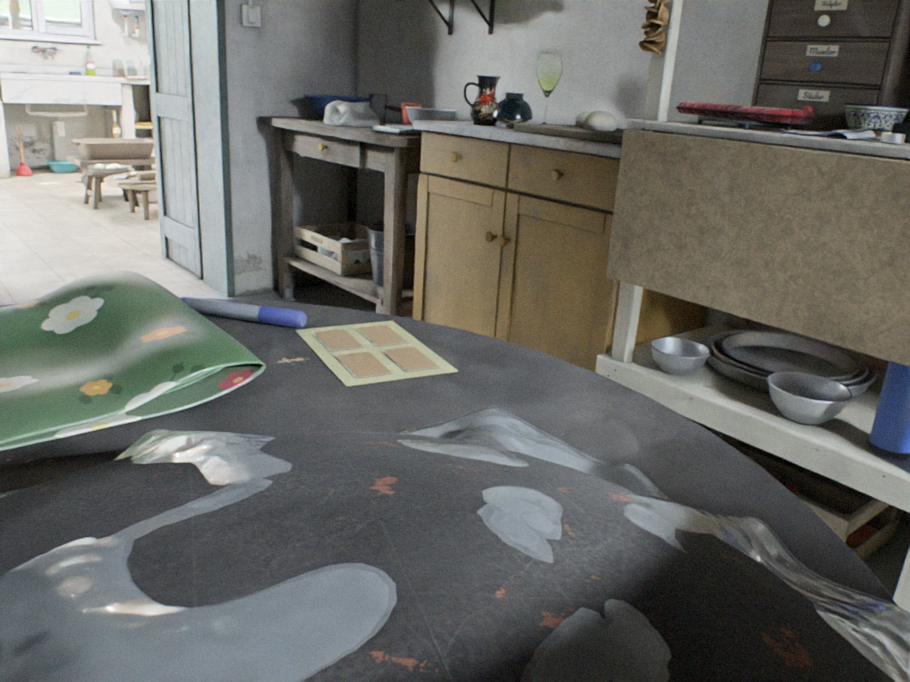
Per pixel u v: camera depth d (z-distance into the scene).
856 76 1.561
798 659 0.243
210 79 3.157
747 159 1.408
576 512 0.302
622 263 1.680
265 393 0.574
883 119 1.439
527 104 2.244
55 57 6.834
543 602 0.236
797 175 1.339
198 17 3.152
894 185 1.216
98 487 0.304
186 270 3.815
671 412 0.585
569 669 0.209
